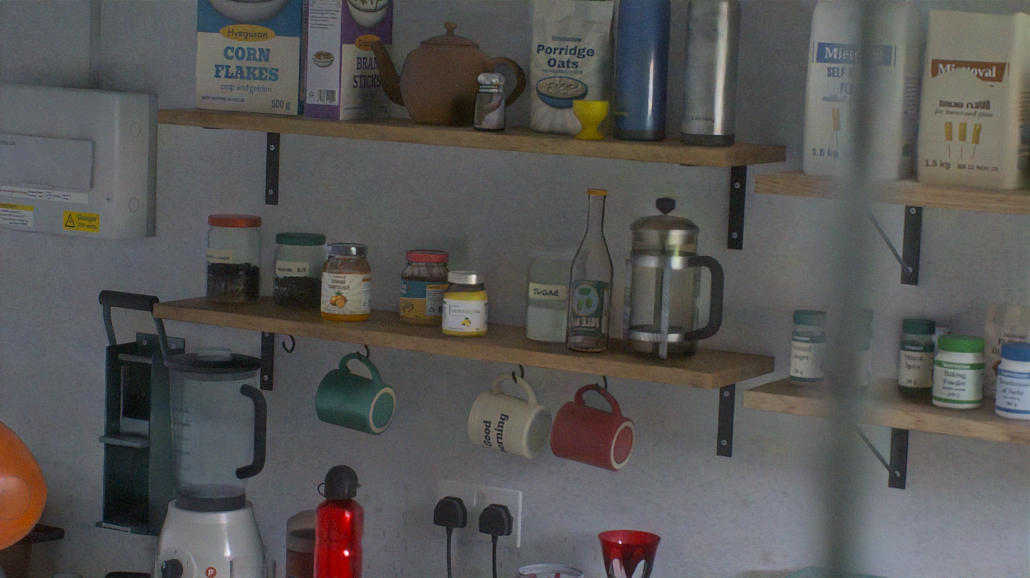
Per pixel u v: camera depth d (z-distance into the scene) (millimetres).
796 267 3269
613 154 3167
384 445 3643
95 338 3918
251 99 3550
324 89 3439
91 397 3933
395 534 3647
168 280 3830
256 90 3544
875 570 3248
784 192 3008
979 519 3166
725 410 3336
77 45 3851
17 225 3845
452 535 3582
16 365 4011
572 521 3485
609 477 3447
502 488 3535
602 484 3454
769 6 3257
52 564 4008
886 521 3233
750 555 3342
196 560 3548
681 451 3384
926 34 3146
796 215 3263
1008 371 2915
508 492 3525
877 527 3241
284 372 3728
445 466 3590
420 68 3345
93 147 3747
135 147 3766
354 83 3458
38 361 3985
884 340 3213
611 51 3288
